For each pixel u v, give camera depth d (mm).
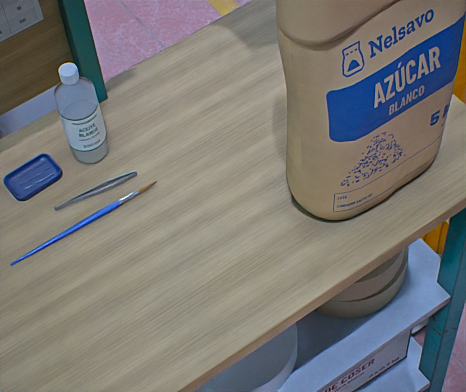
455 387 2118
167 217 1368
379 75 1130
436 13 1134
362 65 1108
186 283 1308
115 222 1369
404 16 1105
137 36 2746
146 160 1425
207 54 1531
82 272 1327
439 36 1156
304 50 1064
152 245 1344
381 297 1640
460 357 2155
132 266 1328
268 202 1371
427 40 1149
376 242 1325
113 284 1314
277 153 1417
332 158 1212
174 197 1386
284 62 1111
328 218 1331
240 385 1552
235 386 1551
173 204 1379
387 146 1238
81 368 1249
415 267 1713
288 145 1270
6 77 1366
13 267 1338
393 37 1112
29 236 1364
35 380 1244
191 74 1511
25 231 1369
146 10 2800
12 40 1327
